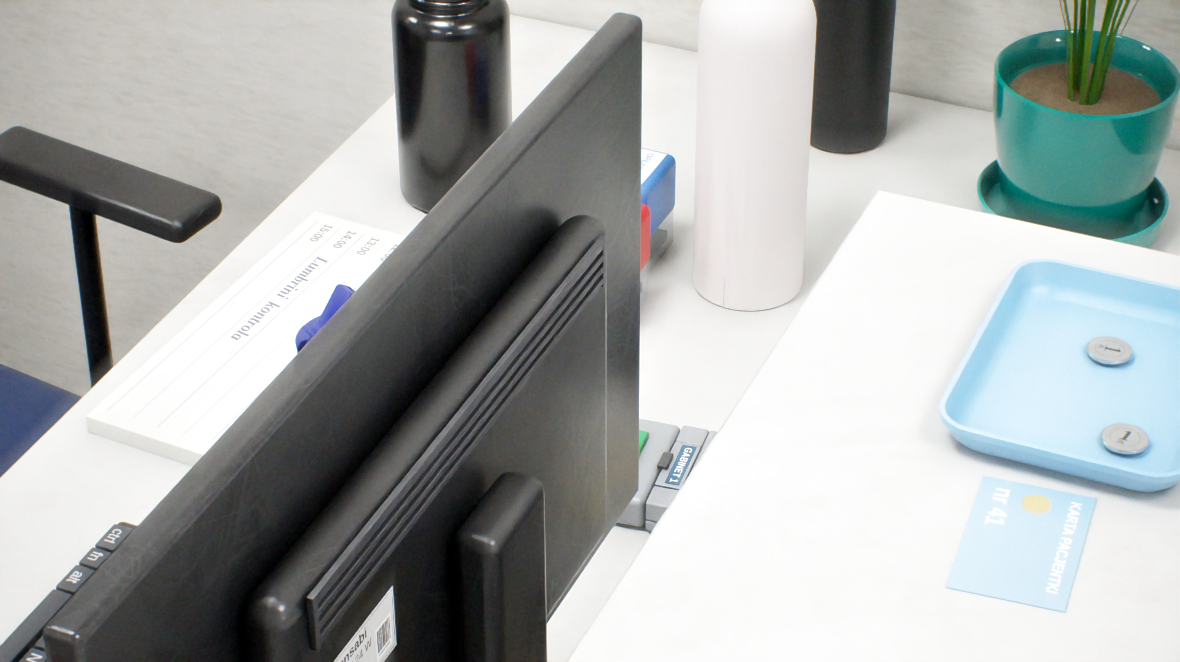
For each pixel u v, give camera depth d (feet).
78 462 5.590
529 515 3.852
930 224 4.489
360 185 6.566
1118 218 6.218
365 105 7.796
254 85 7.939
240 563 3.351
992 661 3.535
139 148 8.292
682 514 3.811
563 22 7.321
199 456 5.546
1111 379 4.087
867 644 3.566
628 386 4.695
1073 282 4.278
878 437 3.969
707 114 5.826
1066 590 3.656
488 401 3.796
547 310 3.941
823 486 3.866
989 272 4.359
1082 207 6.165
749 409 4.032
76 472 5.560
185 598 3.226
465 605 3.842
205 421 5.638
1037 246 4.428
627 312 4.592
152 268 8.568
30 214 8.674
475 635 3.868
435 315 3.771
